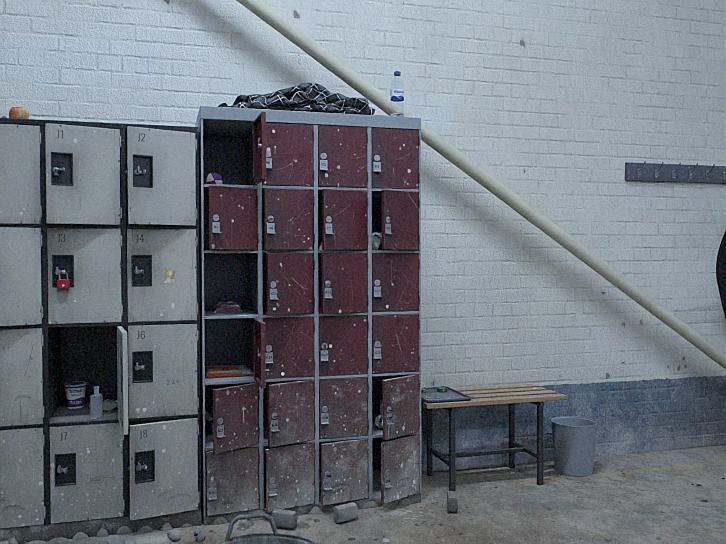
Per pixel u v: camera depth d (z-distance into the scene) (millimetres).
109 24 3314
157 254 2979
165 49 3385
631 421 4140
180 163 2980
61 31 3257
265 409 3539
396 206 3197
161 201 2938
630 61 4096
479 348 3864
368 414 3246
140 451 2917
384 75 3688
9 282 2795
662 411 4198
